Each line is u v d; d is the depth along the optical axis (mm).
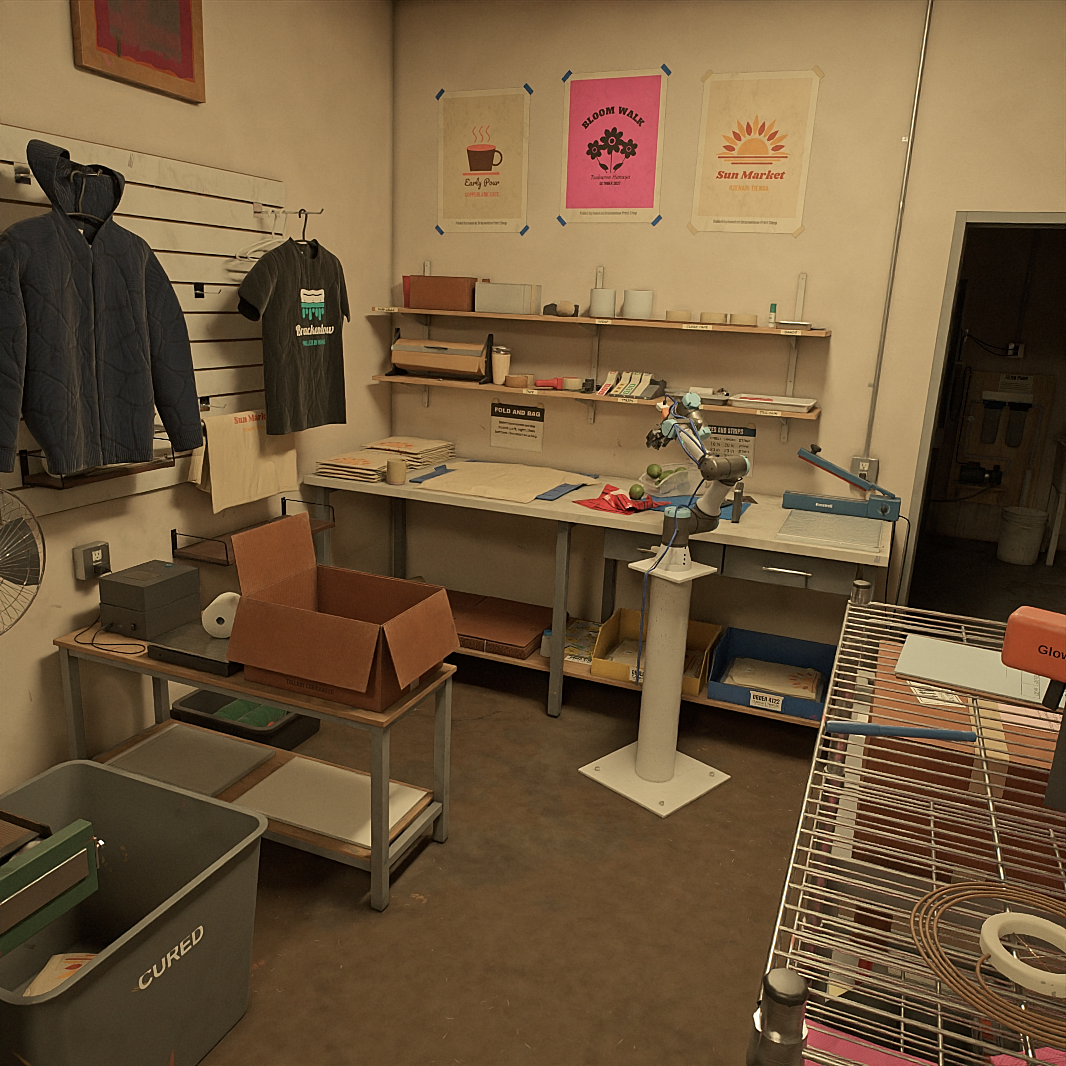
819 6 3448
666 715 3178
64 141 2631
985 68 3288
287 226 3630
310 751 3375
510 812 3038
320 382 3544
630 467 4153
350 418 4239
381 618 2761
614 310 3905
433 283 4041
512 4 3890
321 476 3891
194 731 3124
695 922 2541
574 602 4419
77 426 2488
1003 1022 529
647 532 3347
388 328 4437
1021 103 3270
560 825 2977
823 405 3766
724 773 3331
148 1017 1806
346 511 4317
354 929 2451
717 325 3611
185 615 2945
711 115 3680
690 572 3046
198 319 3222
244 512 3629
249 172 3386
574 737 3576
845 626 1186
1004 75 3271
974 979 1317
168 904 1778
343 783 2849
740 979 2335
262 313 3173
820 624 3976
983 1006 541
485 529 4519
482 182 4119
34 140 2362
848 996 1911
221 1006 2044
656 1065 2060
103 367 2587
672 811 3073
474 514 4524
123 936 1686
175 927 1827
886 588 3769
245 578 2513
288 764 2946
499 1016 2179
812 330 3535
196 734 3104
